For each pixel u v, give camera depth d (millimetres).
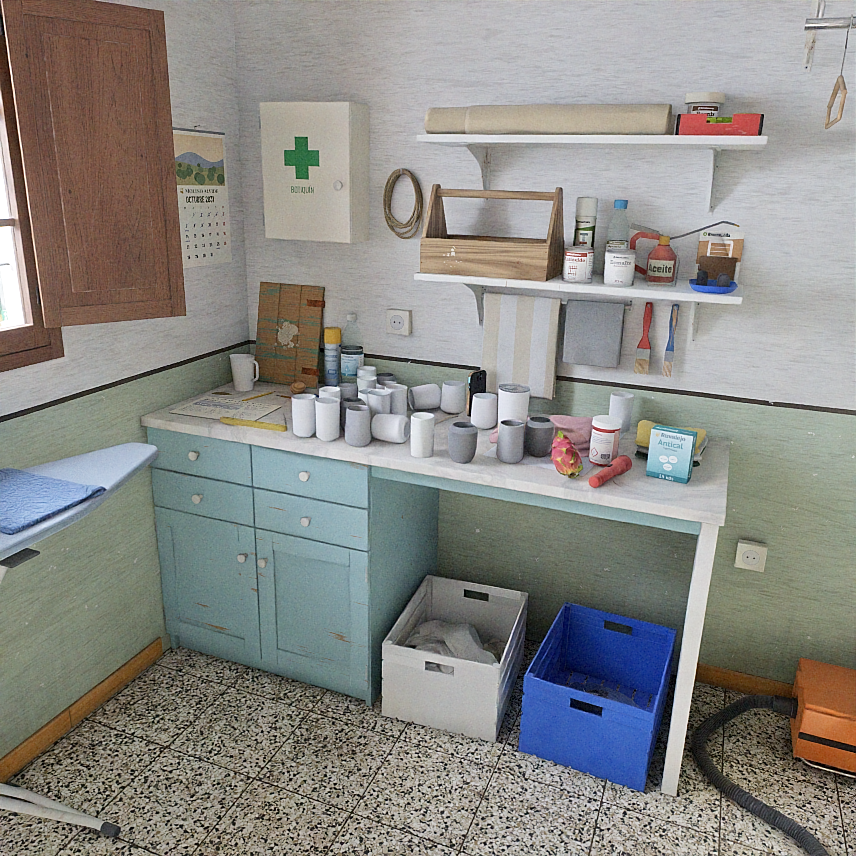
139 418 2397
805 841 1935
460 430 2028
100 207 1987
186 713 2378
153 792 2072
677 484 1965
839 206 2053
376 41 2395
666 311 2297
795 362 2203
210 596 2541
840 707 2147
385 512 2316
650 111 1930
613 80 2175
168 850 1896
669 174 2189
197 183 2491
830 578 2339
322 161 2423
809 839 1933
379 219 2560
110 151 1967
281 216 2534
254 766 2173
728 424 2323
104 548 2333
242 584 2460
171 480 2448
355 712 2402
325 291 2715
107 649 2408
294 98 2553
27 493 1734
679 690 2006
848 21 1676
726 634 2515
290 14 2476
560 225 2216
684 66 2098
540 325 2387
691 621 1939
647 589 2576
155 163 2046
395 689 2345
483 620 2694
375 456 2109
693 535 2463
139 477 2434
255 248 2774
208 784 2104
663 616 2581
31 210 1888
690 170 2166
